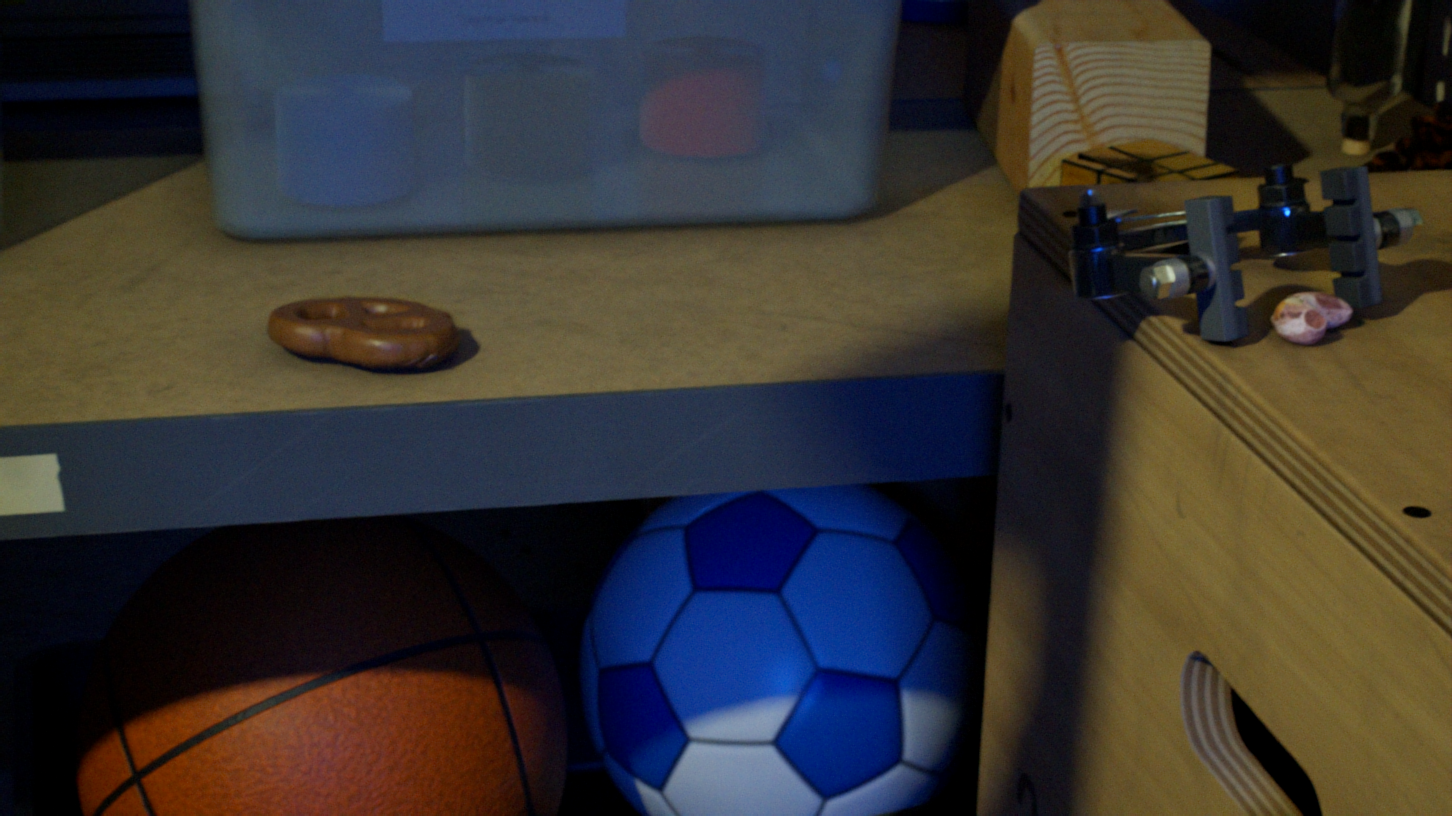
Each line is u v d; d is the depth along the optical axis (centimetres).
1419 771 75.1
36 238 128.6
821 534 140.9
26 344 115.0
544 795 132.2
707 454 113.1
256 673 125.2
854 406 113.9
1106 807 99.7
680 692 138.9
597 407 111.3
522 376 113.0
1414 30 160.8
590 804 156.0
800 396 113.1
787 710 137.7
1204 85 134.0
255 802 124.3
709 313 121.1
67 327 117.1
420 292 122.7
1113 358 96.4
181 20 343.3
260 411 108.5
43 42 340.1
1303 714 82.4
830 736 138.1
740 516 141.9
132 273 124.2
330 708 124.8
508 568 218.5
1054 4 140.5
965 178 142.2
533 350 116.0
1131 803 97.2
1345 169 90.5
